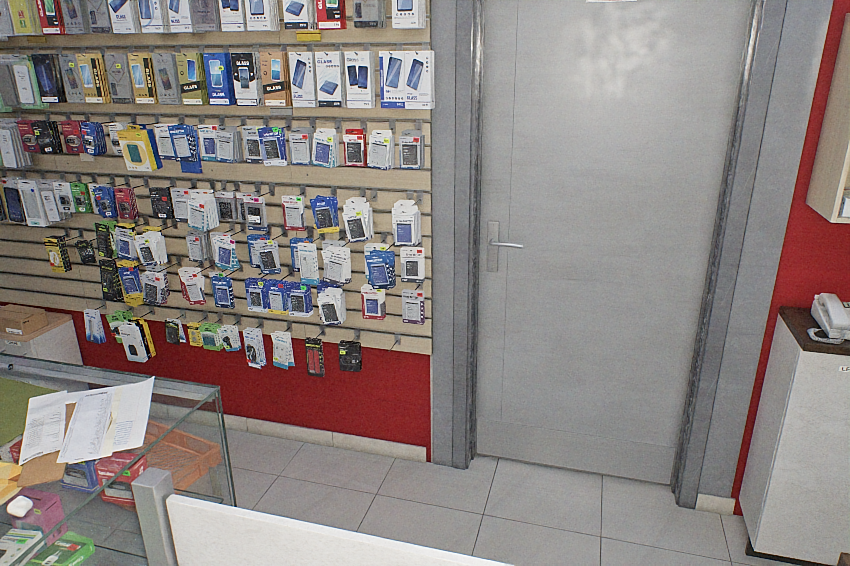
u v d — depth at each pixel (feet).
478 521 7.815
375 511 7.997
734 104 6.542
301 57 7.026
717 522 7.766
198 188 8.332
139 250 8.144
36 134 8.179
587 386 8.194
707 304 7.180
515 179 7.502
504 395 8.591
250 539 3.640
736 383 7.266
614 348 7.905
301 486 8.470
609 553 7.297
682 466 7.856
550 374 8.283
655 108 6.803
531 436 8.697
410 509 8.028
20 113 8.714
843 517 6.536
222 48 7.529
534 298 7.969
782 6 5.860
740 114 6.359
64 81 8.004
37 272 9.690
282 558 3.620
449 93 7.017
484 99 7.274
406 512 7.976
